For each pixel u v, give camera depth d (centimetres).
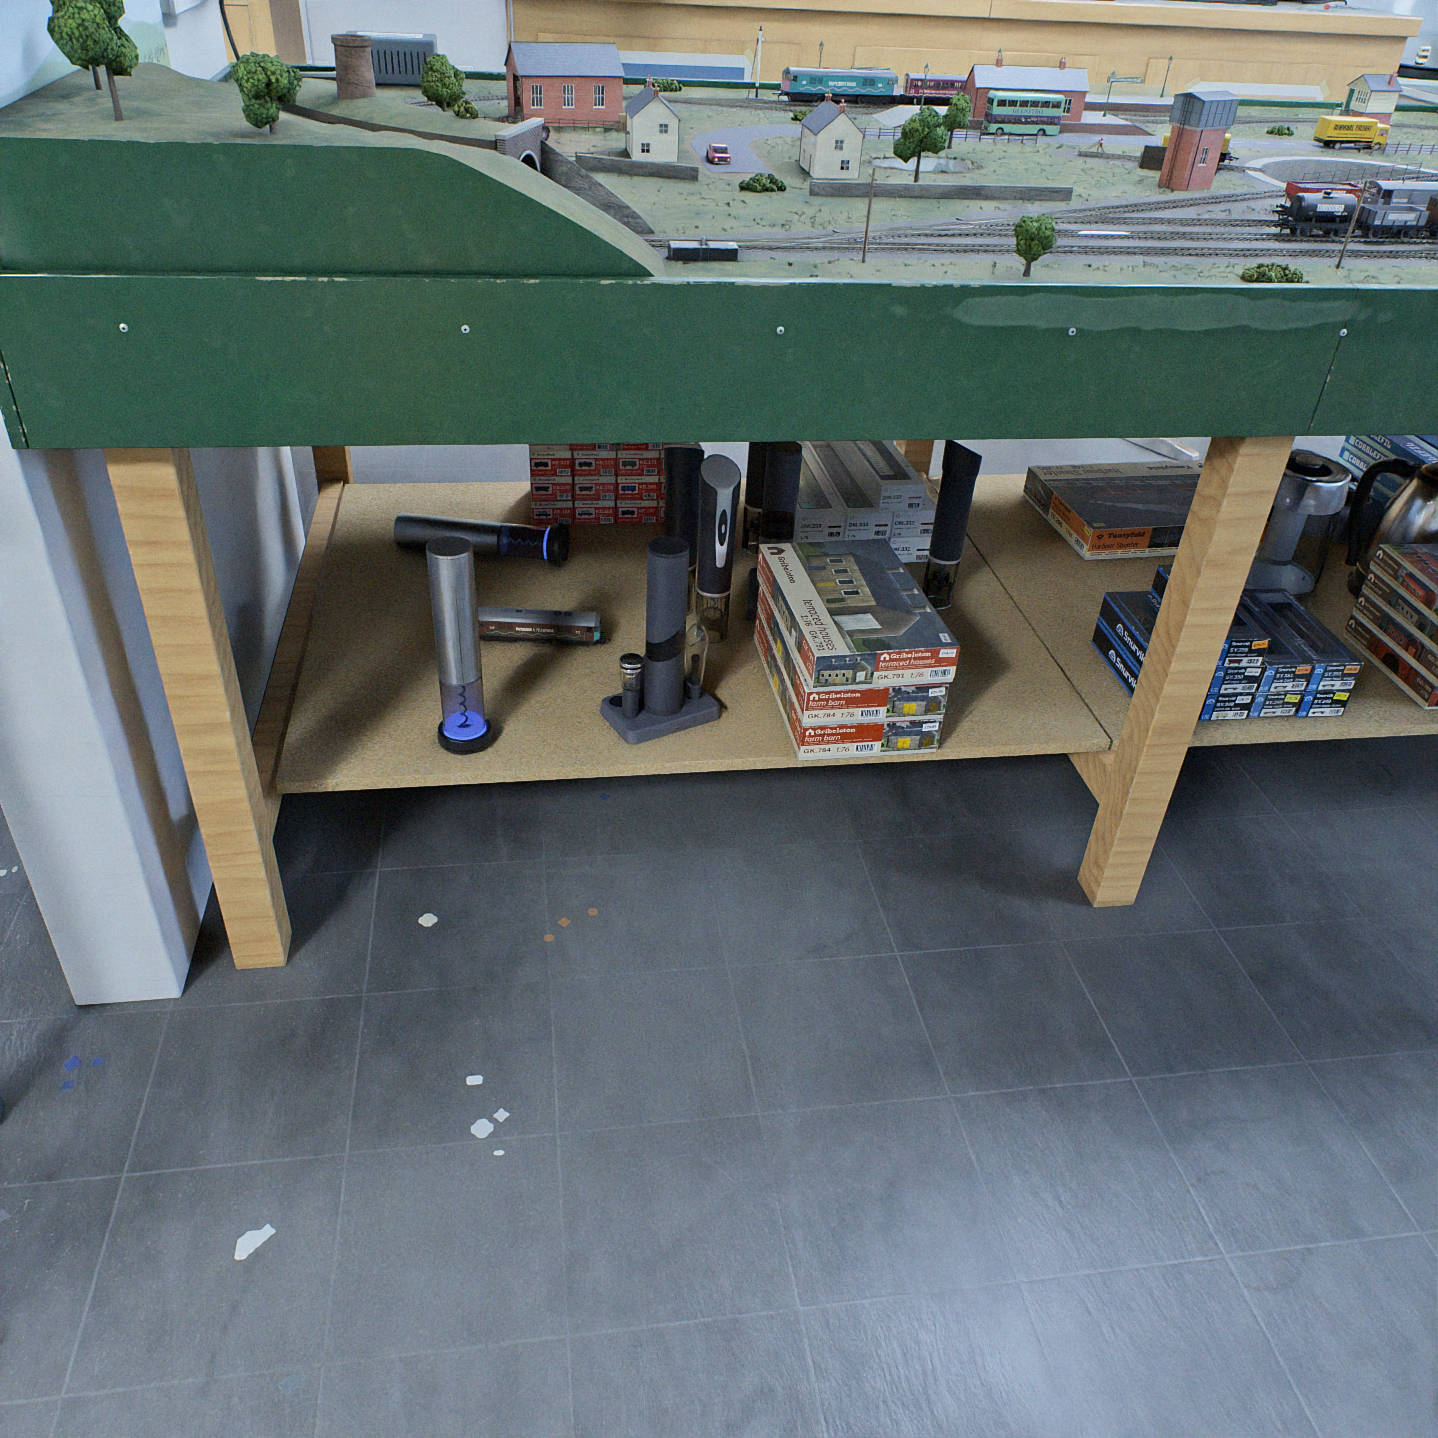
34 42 108.6
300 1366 110.2
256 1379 109.1
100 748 122.7
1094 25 309.8
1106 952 158.6
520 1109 134.1
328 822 172.0
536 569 195.5
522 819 174.7
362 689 165.0
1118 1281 121.0
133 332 98.7
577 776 154.0
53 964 147.9
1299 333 114.1
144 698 135.7
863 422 112.8
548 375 105.8
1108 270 117.2
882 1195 127.6
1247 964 158.1
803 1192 127.4
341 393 104.0
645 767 154.8
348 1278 117.2
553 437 109.2
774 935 158.1
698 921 159.5
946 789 185.6
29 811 125.8
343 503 211.8
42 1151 126.8
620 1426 107.4
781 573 163.8
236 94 123.9
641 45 296.5
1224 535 132.8
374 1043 140.5
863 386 110.7
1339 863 175.9
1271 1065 144.5
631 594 190.4
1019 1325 116.8
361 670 168.8
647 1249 121.3
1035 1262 122.2
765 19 297.9
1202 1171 132.0
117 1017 141.7
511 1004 146.3
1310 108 220.3
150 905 135.5
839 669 148.8
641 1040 142.8
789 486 177.3
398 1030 142.2
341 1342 112.2
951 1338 115.4
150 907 135.7
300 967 149.5
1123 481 222.3
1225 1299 120.0
